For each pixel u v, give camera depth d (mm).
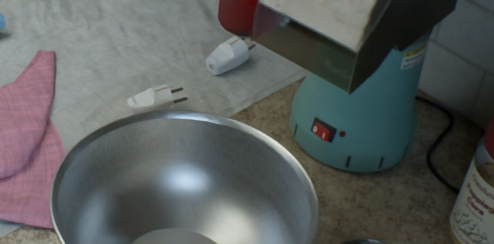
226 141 810
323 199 864
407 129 882
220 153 821
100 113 979
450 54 959
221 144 814
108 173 817
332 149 884
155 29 1127
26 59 1066
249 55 1043
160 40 1105
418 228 828
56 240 816
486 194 741
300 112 916
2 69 1048
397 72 824
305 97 911
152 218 829
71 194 771
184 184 841
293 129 934
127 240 810
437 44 972
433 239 815
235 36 1048
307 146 911
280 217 780
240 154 807
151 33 1119
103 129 789
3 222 834
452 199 862
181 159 837
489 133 731
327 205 857
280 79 1036
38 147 925
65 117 971
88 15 1154
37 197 851
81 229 786
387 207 854
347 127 869
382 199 864
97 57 1072
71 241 764
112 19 1143
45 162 906
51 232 825
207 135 815
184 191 840
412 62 824
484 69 926
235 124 798
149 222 827
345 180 888
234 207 821
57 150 923
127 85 1022
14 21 1140
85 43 1098
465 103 965
